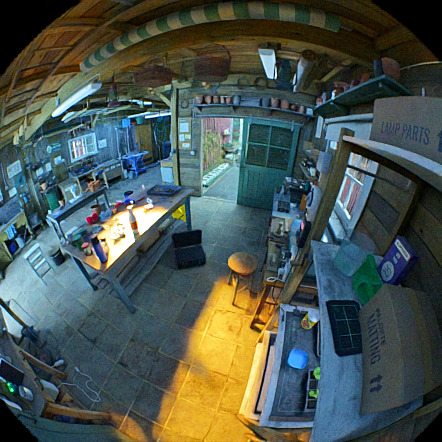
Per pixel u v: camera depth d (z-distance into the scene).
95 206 2.827
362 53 0.358
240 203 3.925
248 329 1.641
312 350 0.713
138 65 1.324
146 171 6.054
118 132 4.781
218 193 4.435
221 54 1.340
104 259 1.192
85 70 0.561
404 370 0.120
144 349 1.350
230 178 5.561
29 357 0.449
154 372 1.178
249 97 2.557
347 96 0.779
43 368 0.556
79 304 1.578
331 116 1.572
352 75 0.795
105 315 1.561
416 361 0.119
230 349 1.455
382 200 0.698
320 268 0.542
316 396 0.453
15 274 1.515
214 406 0.980
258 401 0.750
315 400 0.457
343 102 0.969
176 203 2.117
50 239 2.500
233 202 4.042
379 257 0.595
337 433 0.126
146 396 0.963
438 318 0.190
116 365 1.138
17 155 1.501
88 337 1.282
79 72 0.696
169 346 1.423
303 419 0.406
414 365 0.115
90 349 1.181
